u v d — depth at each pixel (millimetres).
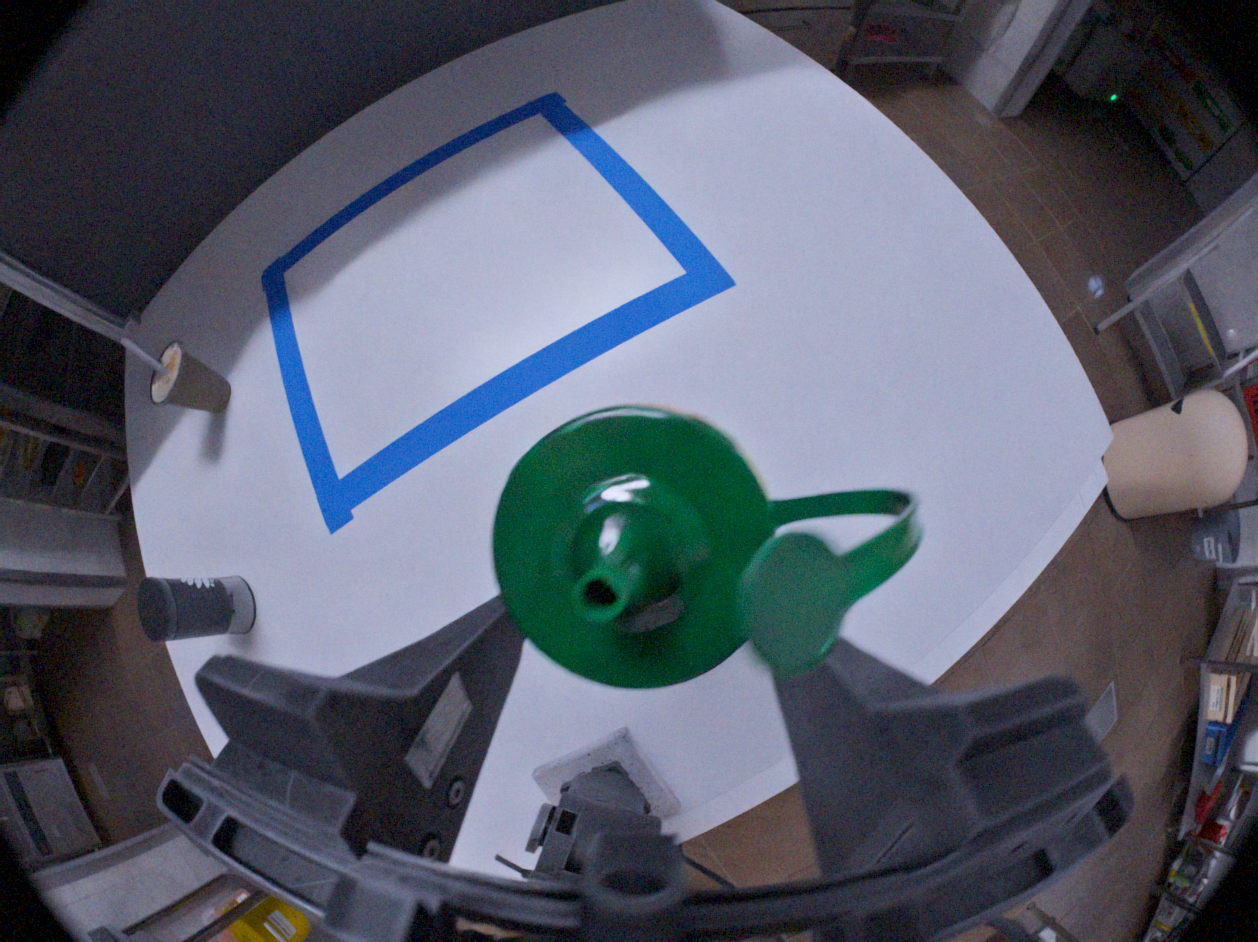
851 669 76
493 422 395
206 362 433
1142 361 1068
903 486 368
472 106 465
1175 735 769
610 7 499
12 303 354
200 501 404
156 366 307
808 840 939
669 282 406
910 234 405
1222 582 821
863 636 351
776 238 409
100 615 1146
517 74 473
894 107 1282
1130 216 1184
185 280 466
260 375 421
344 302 426
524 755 351
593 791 286
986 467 365
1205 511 781
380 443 398
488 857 334
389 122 474
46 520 753
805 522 368
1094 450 357
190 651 377
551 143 443
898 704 62
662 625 90
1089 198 1202
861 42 1040
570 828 253
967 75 1241
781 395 385
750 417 384
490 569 376
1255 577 551
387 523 387
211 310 447
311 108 425
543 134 446
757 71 454
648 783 326
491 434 393
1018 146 1250
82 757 1019
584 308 406
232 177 428
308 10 271
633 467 91
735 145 431
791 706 95
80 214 230
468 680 87
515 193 433
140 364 451
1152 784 743
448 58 485
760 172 423
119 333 434
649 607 84
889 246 403
